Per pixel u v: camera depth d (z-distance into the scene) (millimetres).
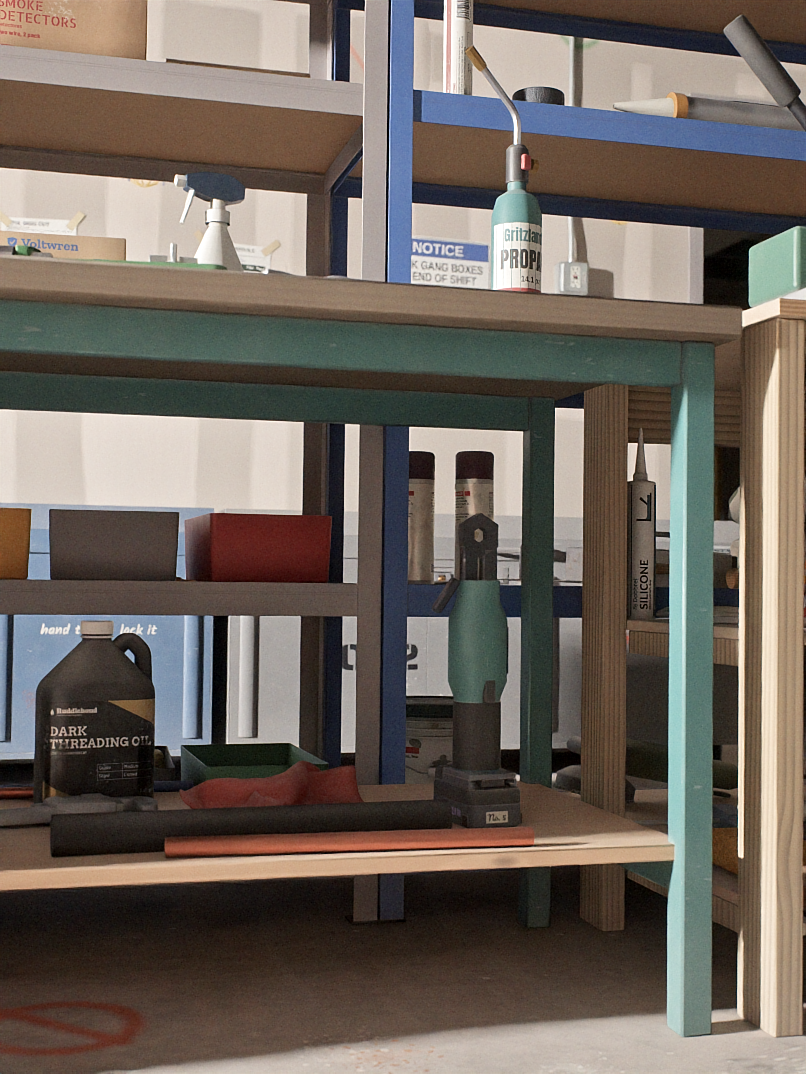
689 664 1611
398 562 2144
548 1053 1538
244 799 1778
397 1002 1719
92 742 1795
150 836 1524
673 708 1632
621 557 2107
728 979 1837
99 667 1811
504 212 2019
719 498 8585
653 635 2017
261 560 2202
